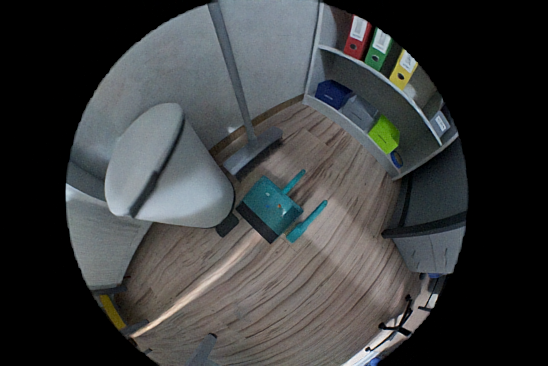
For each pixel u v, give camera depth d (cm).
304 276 41.1
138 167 9.9
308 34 20.1
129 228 24.3
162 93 17.7
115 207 9.1
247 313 36.3
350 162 54.6
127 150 9.4
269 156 55.4
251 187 51.4
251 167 49.3
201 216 30.0
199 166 22.0
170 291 37.2
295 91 58.2
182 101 25.0
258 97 46.4
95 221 9.4
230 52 13.3
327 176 52.4
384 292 33.3
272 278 41.3
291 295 38.8
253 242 45.4
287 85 50.0
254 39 18.1
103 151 10.8
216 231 42.4
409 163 37.1
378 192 49.9
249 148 44.0
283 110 65.0
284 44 24.4
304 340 29.6
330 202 49.1
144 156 10.3
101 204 11.2
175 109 13.7
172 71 14.3
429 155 19.5
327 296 37.6
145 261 40.7
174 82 17.8
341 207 48.4
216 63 21.2
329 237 45.1
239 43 17.7
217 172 32.2
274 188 50.1
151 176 11.2
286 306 37.3
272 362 23.0
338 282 39.2
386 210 47.0
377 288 35.2
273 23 12.2
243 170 48.4
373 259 40.6
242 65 27.1
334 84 54.0
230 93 35.5
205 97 30.0
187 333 28.5
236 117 48.1
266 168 53.7
